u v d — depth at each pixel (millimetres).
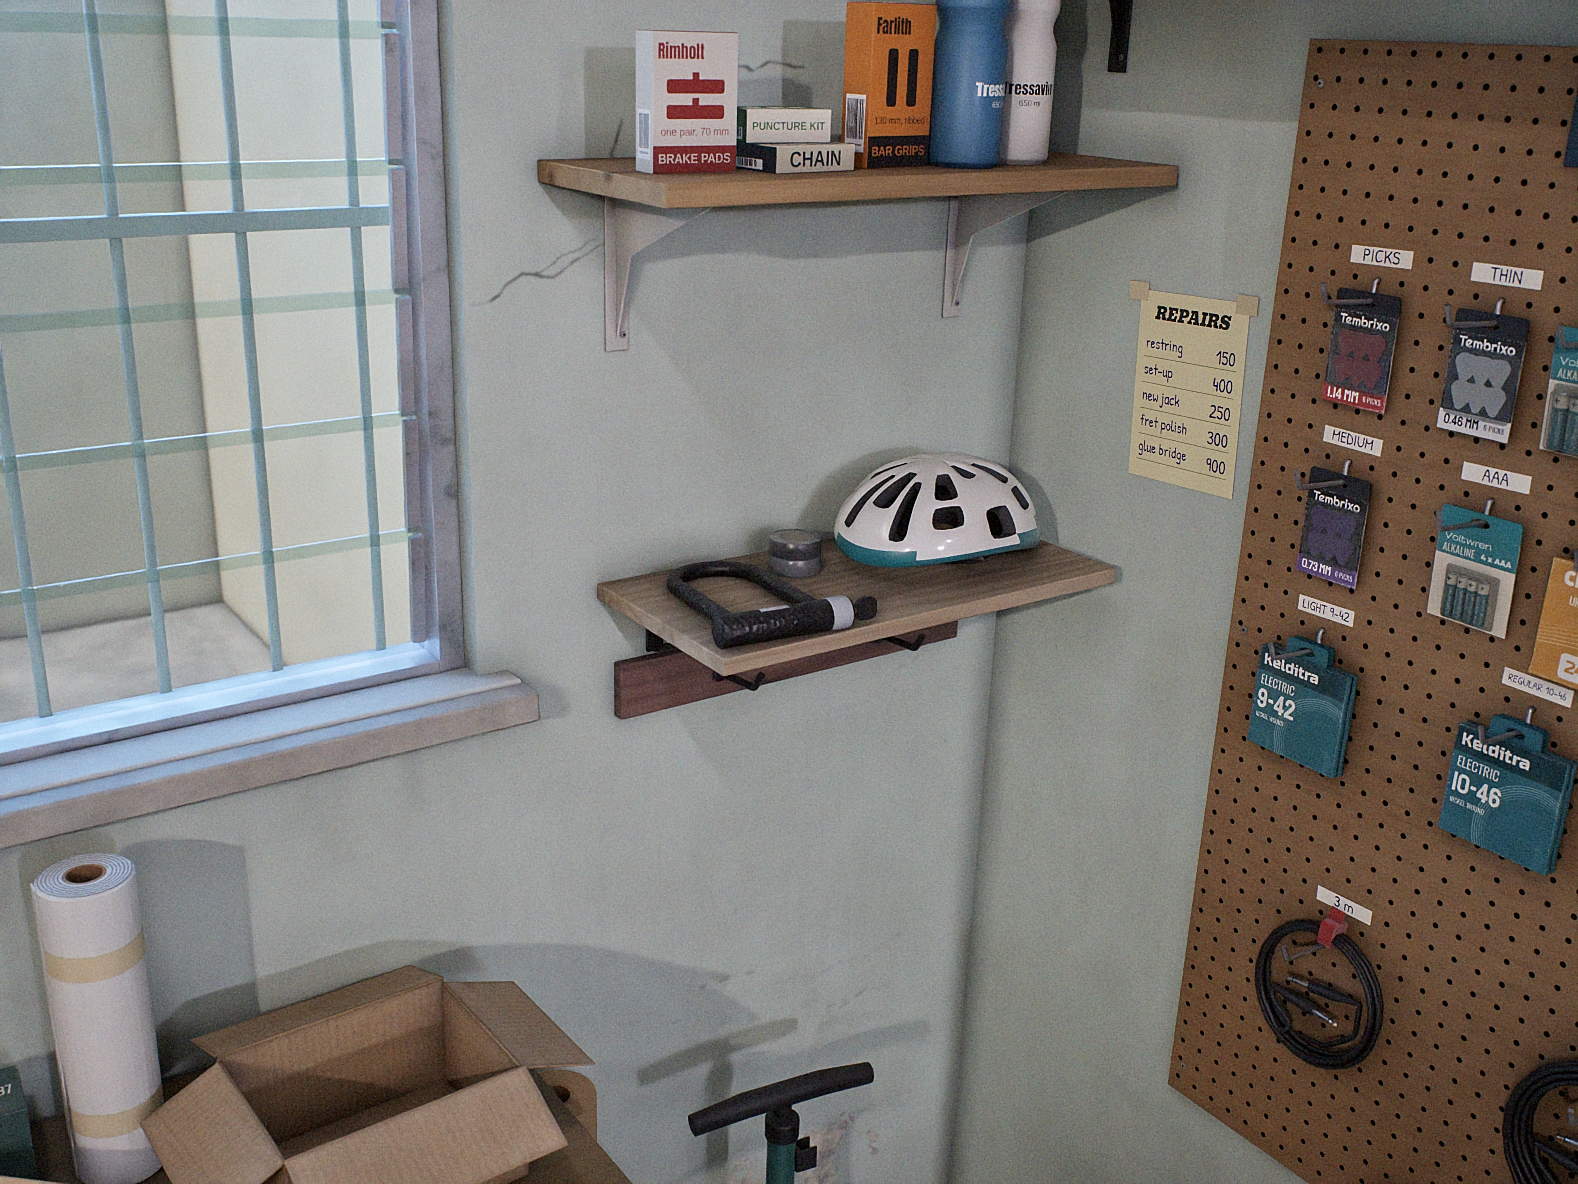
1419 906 1568
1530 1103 1466
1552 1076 1444
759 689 1856
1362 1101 1668
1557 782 1398
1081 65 1771
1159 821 1874
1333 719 1585
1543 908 1457
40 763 1413
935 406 1884
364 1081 1500
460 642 1643
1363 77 1462
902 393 1848
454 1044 1522
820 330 1752
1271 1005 1722
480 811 1681
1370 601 1554
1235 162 1622
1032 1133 2178
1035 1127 2170
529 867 1740
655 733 1786
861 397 1814
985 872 2164
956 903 2179
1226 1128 1870
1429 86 1410
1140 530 1819
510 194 1494
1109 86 1743
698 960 1929
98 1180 1399
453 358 1542
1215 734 1749
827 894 2026
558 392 1586
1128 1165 2025
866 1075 1857
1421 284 1450
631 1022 1896
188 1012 1553
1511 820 1441
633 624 1724
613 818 1788
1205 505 1733
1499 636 1440
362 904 1631
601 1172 1444
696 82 1384
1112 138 1752
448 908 1694
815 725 1926
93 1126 1378
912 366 1845
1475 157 1386
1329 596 1592
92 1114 1375
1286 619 1642
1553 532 1386
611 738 1753
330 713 1532
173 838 1490
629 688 1727
